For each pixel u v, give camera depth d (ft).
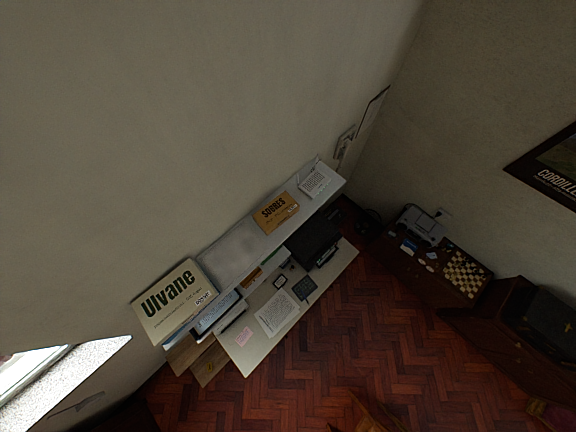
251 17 1.667
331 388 6.833
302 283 5.797
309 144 3.872
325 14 2.163
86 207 1.737
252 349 5.214
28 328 2.131
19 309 1.919
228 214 3.467
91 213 1.801
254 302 5.638
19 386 3.459
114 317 3.098
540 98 3.369
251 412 6.629
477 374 6.912
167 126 1.768
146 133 1.685
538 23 2.936
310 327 7.533
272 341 5.274
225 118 2.138
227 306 4.349
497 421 6.443
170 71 1.517
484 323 5.714
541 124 3.549
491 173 4.573
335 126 4.159
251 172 3.127
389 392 6.766
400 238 6.669
